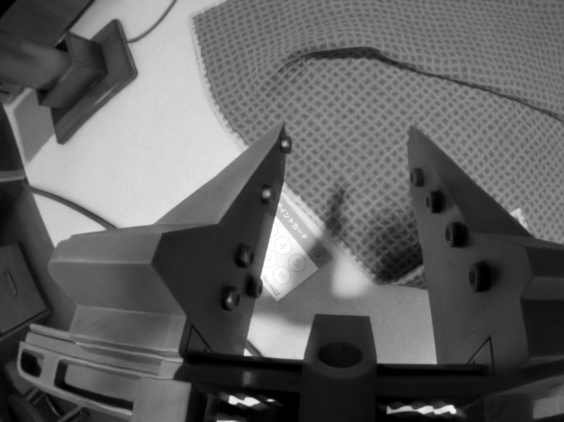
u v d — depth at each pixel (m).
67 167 0.284
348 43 0.203
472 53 0.202
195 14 0.232
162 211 0.280
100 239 0.057
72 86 0.222
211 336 0.082
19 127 0.282
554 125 0.214
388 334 0.278
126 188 0.280
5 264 1.140
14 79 0.168
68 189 0.289
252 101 0.245
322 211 0.260
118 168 0.277
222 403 0.078
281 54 0.219
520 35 0.189
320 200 0.258
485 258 0.067
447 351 0.093
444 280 0.092
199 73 0.248
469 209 0.077
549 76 0.194
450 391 0.053
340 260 0.269
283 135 0.115
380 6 0.205
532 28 0.187
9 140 1.214
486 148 0.231
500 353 0.059
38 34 0.223
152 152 0.269
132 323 0.068
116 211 0.286
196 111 0.257
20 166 1.235
